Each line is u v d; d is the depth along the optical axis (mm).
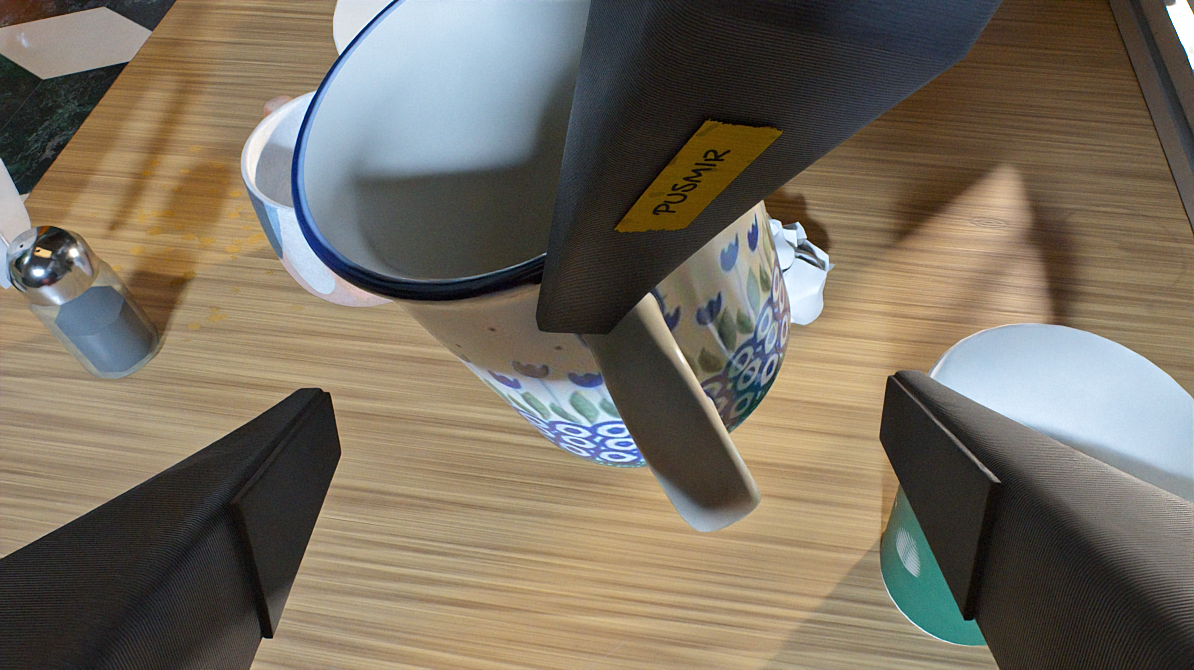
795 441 377
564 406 177
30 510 370
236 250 454
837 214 456
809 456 372
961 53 75
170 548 80
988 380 295
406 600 341
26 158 504
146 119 522
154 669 74
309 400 117
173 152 503
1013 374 293
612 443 195
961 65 526
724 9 67
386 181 181
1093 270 428
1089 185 462
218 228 465
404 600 341
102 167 498
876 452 372
